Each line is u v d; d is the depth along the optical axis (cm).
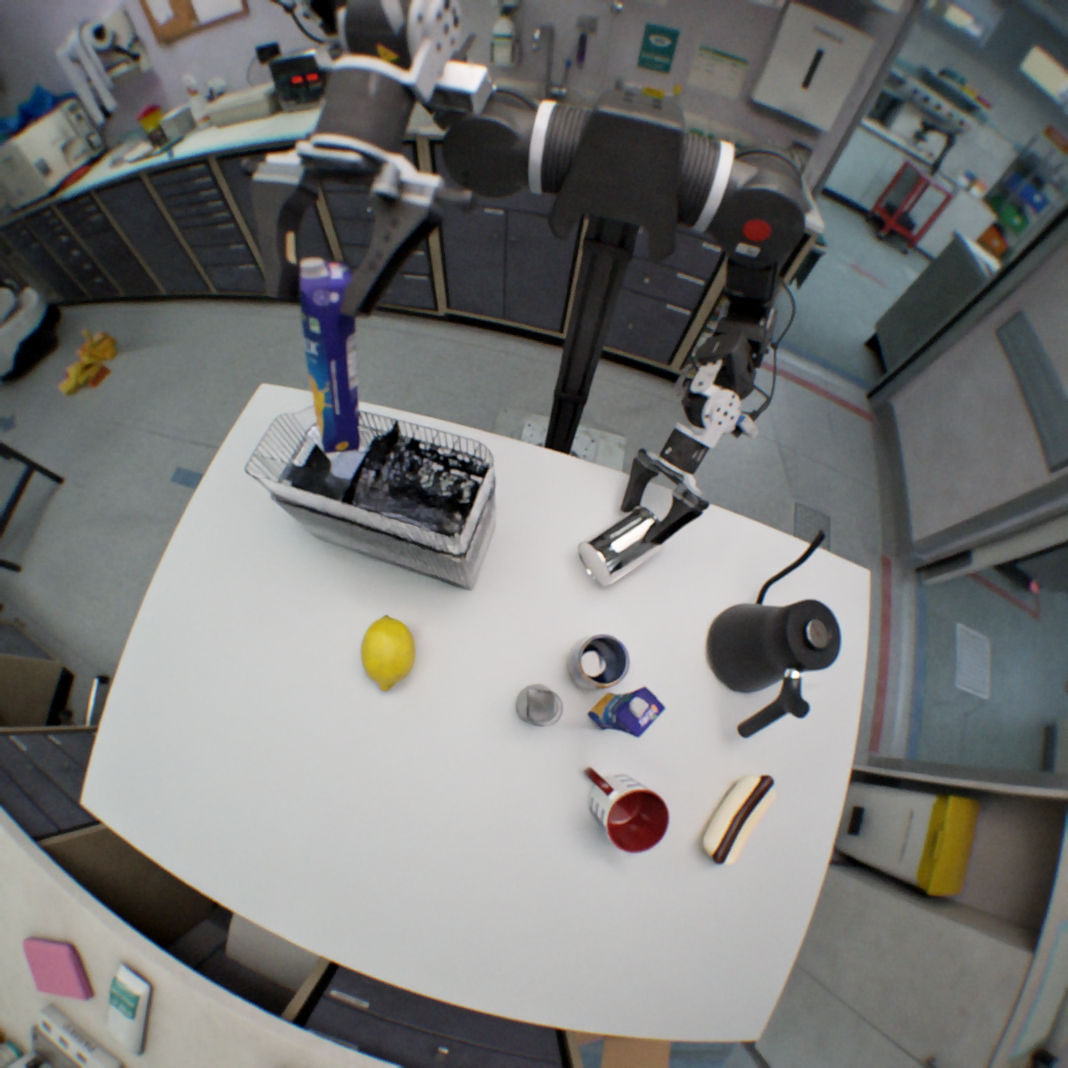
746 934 45.0
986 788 62.2
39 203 100.1
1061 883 32.3
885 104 155.7
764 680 48.4
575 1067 41.8
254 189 17.5
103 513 144.9
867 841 98.9
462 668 55.5
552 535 60.8
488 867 48.4
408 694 54.4
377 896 46.8
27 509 145.7
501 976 43.9
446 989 43.1
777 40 47.6
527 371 164.5
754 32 51.4
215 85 86.0
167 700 52.7
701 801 50.9
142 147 96.1
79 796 59.9
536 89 91.0
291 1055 30.0
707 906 46.6
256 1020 31.7
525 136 27.5
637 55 71.5
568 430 77.2
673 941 45.2
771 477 154.0
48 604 132.8
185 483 148.6
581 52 72.2
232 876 46.3
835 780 51.2
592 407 160.0
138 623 55.8
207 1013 30.6
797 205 25.2
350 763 51.6
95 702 117.6
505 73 87.6
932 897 72.1
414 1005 49.5
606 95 24.0
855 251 222.8
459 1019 48.8
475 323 169.2
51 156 81.2
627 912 46.6
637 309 132.1
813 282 199.8
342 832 49.1
